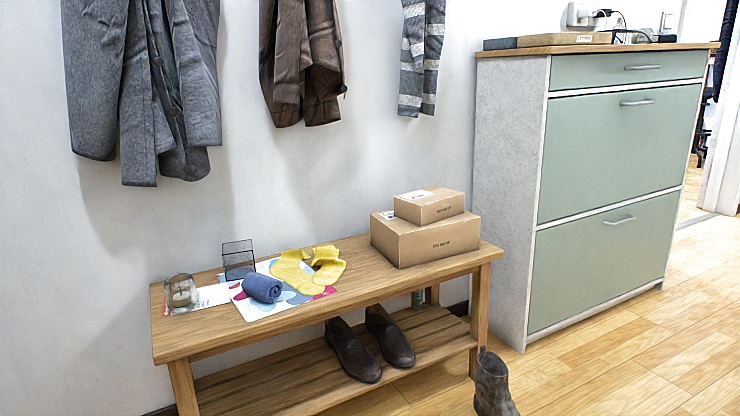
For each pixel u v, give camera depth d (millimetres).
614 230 1517
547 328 1480
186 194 1087
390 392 1307
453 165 1477
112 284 1060
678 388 1274
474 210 1534
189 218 1106
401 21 1243
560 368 1377
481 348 1205
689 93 1514
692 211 2695
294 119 1108
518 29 1455
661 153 1530
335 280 1049
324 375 1185
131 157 858
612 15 1656
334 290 1004
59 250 988
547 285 1414
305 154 1210
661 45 1330
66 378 1067
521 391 1289
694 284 1843
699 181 3317
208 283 1067
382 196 1371
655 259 1711
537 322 1442
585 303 1552
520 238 1355
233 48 1050
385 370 1179
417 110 1255
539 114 1202
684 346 1456
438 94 1370
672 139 1540
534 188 1267
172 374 854
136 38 816
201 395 1116
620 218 1515
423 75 1204
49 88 902
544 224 1324
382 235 1161
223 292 1016
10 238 938
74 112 851
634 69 1288
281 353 1268
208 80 920
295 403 1092
